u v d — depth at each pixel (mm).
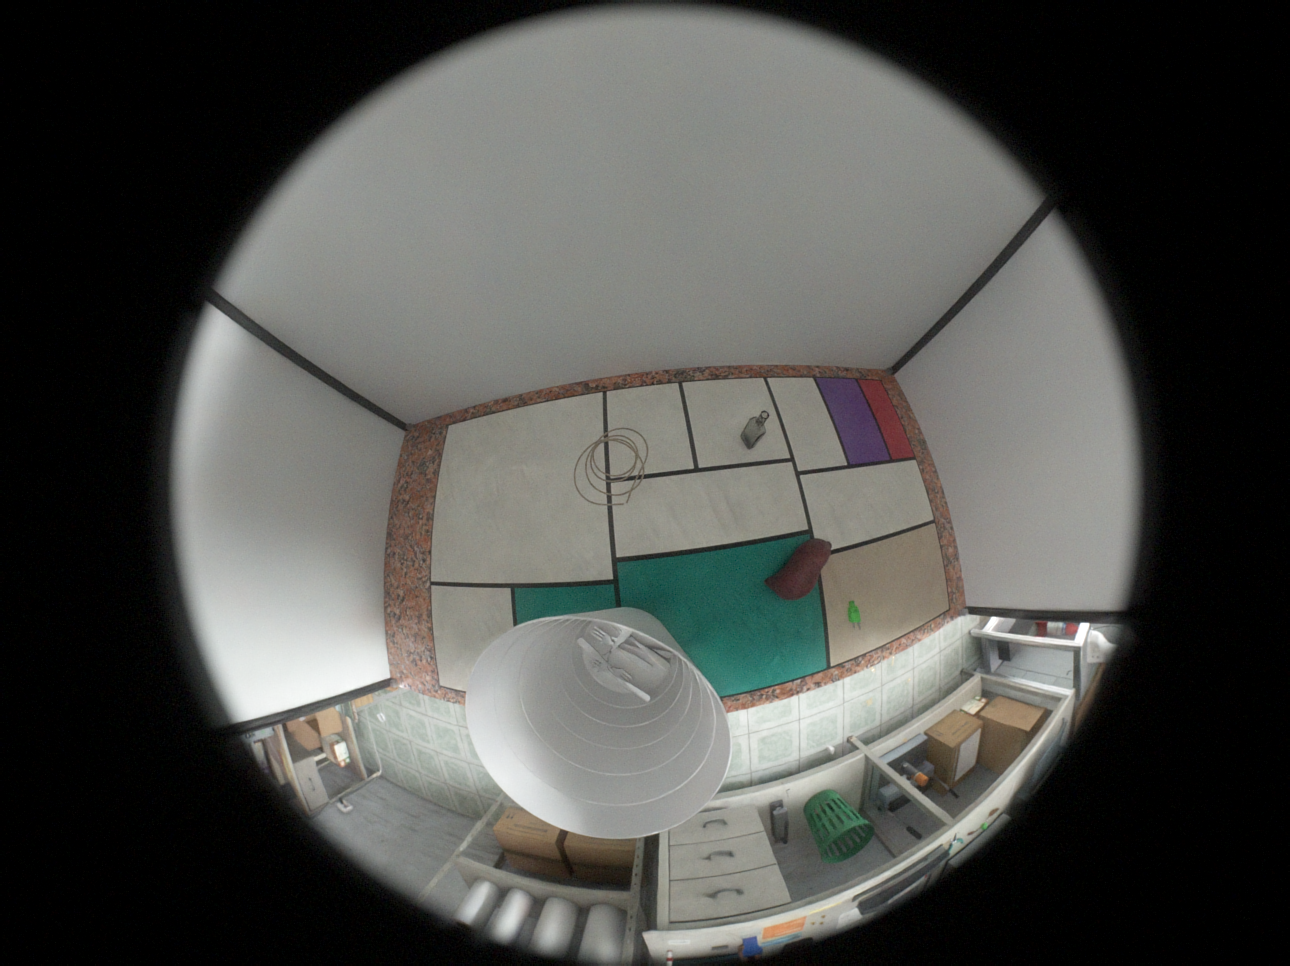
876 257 283
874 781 583
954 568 426
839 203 209
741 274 364
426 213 166
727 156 173
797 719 934
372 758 724
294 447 255
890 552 458
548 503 524
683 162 184
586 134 139
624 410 585
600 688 391
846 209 215
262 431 176
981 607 339
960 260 217
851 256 296
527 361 514
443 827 517
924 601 412
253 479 160
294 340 199
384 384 430
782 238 288
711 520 502
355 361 332
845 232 254
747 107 108
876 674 961
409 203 142
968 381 362
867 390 592
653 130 142
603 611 304
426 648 423
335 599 315
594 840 552
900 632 398
